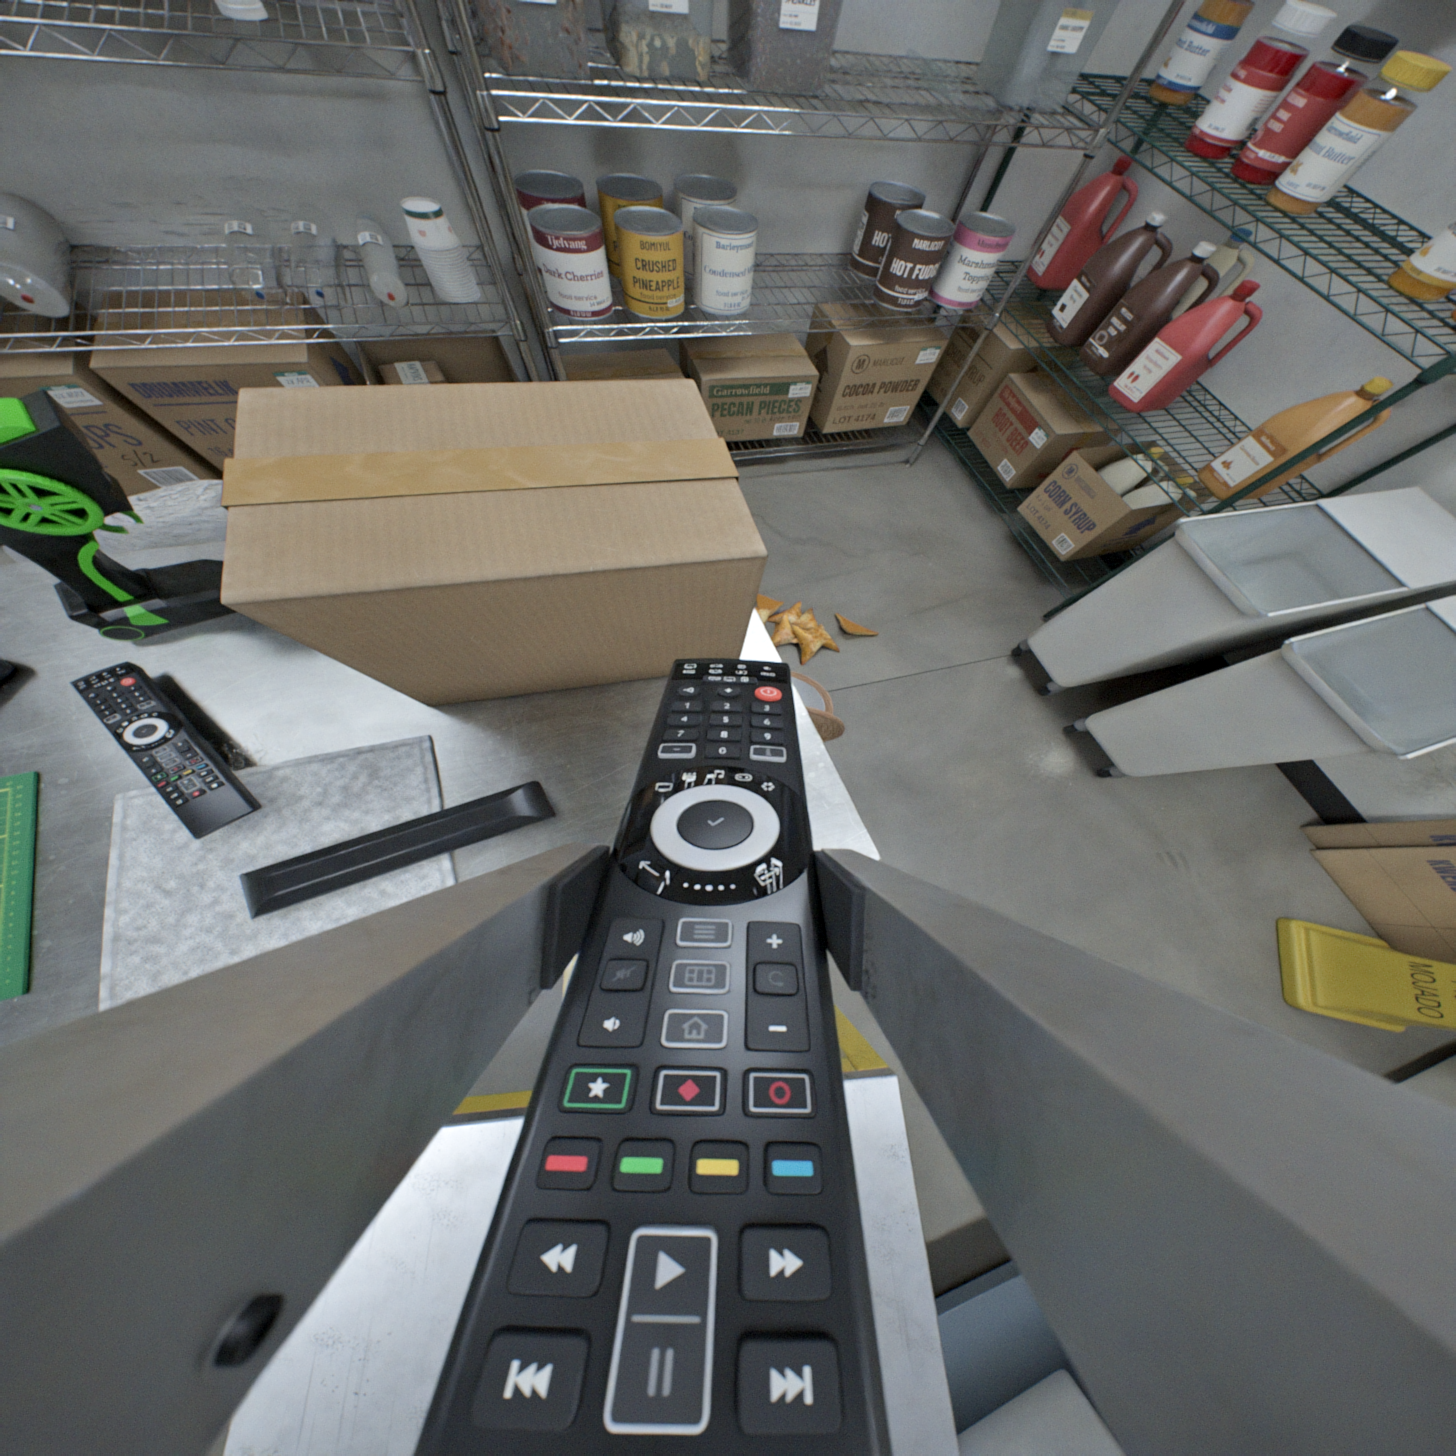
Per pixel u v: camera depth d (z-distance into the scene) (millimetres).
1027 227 1508
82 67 859
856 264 1371
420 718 420
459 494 277
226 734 397
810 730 456
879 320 1498
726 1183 55
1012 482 1704
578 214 1035
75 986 322
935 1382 298
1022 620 1699
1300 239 1154
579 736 429
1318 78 855
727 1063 66
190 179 1012
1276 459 1057
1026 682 1594
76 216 1022
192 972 328
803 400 1574
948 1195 1034
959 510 1888
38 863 347
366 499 269
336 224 1129
